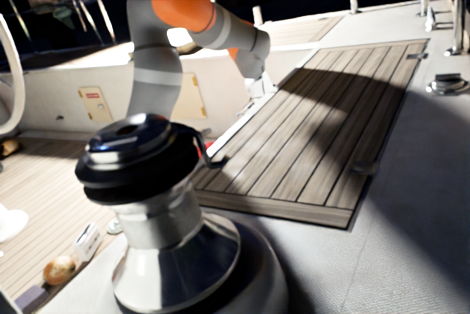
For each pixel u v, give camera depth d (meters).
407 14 1.550
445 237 0.525
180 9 0.988
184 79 1.899
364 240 0.553
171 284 0.419
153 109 1.099
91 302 0.573
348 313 0.459
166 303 0.414
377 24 1.528
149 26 1.057
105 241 1.438
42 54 2.992
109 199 0.377
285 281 0.510
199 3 1.012
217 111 1.912
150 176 0.366
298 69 1.286
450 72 0.980
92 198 0.388
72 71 2.300
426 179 0.639
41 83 2.512
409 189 0.627
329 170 0.725
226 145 0.917
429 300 0.451
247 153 0.858
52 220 1.659
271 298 0.447
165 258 0.424
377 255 0.524
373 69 1.122
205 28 1.093
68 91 2.418
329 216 0.614
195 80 1.865
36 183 2.021
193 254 0.431
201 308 0.420
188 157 0.414
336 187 0.675
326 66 1.241
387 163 0.703
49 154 2.339
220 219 0.499
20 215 1.723
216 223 0.481
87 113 2.439
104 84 2.221
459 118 0.780
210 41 1.182
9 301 0.294
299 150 0.816
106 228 1.510
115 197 0.377
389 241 0.541
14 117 1.489
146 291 0.423
